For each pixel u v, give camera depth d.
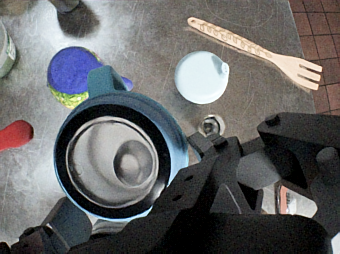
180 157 0.127
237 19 0.577
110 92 0.141
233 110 0.523
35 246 0.060
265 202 0.477
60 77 0.390
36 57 0.520
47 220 0.099
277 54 0.563
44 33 0.535
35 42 0.528
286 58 0.554
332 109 1.489
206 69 0.411
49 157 0.470
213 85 0.405
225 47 0.557
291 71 0.547
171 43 0.550
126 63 0.532
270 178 0.086
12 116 0.483
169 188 0.066
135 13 0.562
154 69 0.533
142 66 0.533
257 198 0.084
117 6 0.563
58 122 0.490
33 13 0.545
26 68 0.512
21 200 0.439
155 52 0.542
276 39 0.573
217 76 0.408
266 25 0.580
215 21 0.572
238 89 0.535
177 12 0.570
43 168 0.463
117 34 0.546
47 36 0.534
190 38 0.556
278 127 0.082
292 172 0.084
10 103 0.490
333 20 1.666
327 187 0.050
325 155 0.051
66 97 0.399
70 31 0.541
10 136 0.458
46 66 0.517
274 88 0.542
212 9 0.579
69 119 0.122
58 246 0.090
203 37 0.559
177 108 0.516
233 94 0.532
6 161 0.457
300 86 0.548
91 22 0.549
